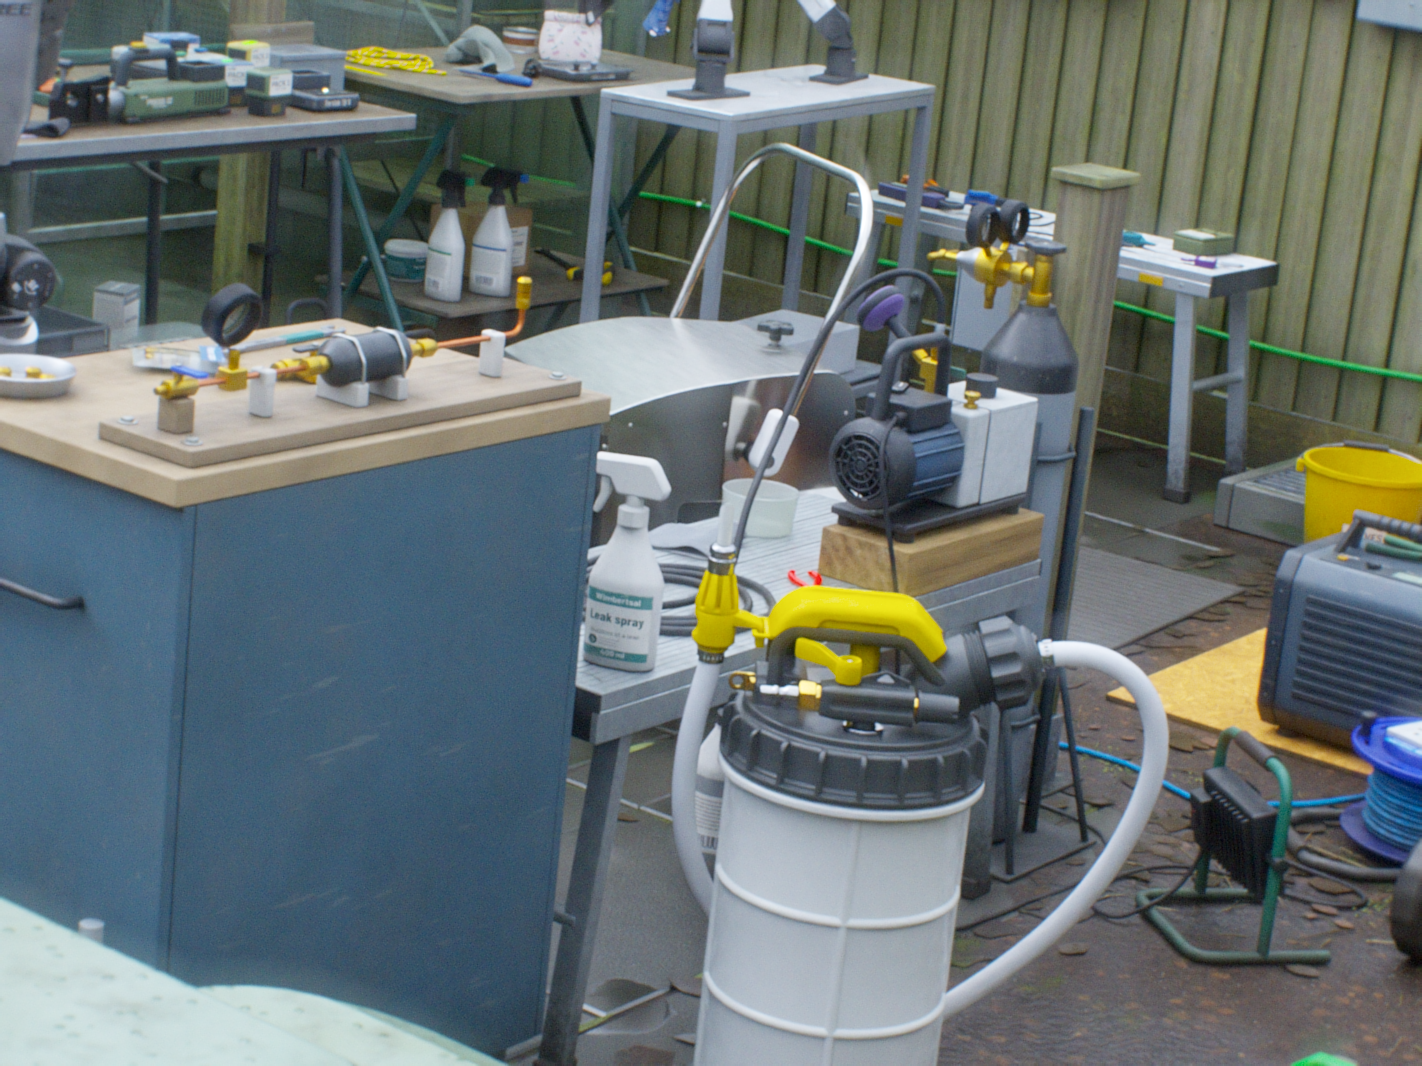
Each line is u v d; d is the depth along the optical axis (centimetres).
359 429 317.3
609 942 418.4
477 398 331.1
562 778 356.4
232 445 303.3
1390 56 679.0
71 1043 89.2
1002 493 426.9
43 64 468.5
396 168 770.1
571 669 352.8
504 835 350.4
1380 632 510.0
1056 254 445.6
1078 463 457.3
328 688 320.7
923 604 412.7
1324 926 450.6
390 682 328.2
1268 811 431.1
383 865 334.7
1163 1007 416.9
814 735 318.3
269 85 543.5
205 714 307.1
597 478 492.8
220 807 312.1
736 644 383.7
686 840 335.7
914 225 698.8
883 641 323.1
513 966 357.7
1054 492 452.9
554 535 344.4
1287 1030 413.9
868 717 318.9
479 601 336.7
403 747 332.5
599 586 367.7
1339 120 688.9
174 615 301.0
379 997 339.6
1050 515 453.6
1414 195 681.1
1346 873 469.1
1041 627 459.9
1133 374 729.4
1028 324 447.4
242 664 309.6
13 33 447.5
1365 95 683.7
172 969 312.2
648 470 363.9
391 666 327.7
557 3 746.2
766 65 778.8
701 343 517.1
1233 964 433.6
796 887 322.0
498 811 348.4
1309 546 524.8
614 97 631.5
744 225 790.6
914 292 742.2
